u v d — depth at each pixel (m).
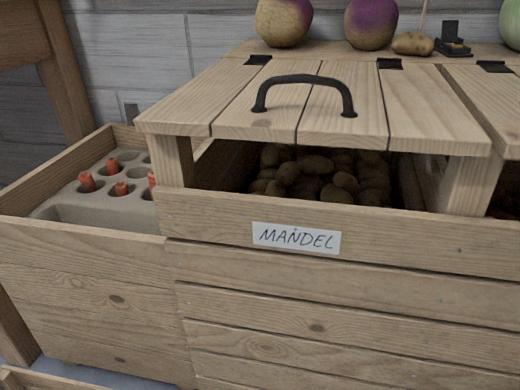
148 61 0.965
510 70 0.566
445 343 0.527
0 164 1.298
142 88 1.015
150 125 0.421
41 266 0.714
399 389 0.616
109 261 0.658
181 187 0.497
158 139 0.463
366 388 0.630
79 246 0.653
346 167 0.835
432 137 0.360
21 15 0.838
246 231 0.493
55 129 1.158
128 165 1.006
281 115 0.421
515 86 0.500
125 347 0.814
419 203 0.631
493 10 0.745
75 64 1.002
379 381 0.611
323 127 0.387
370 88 0.506
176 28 0.902
